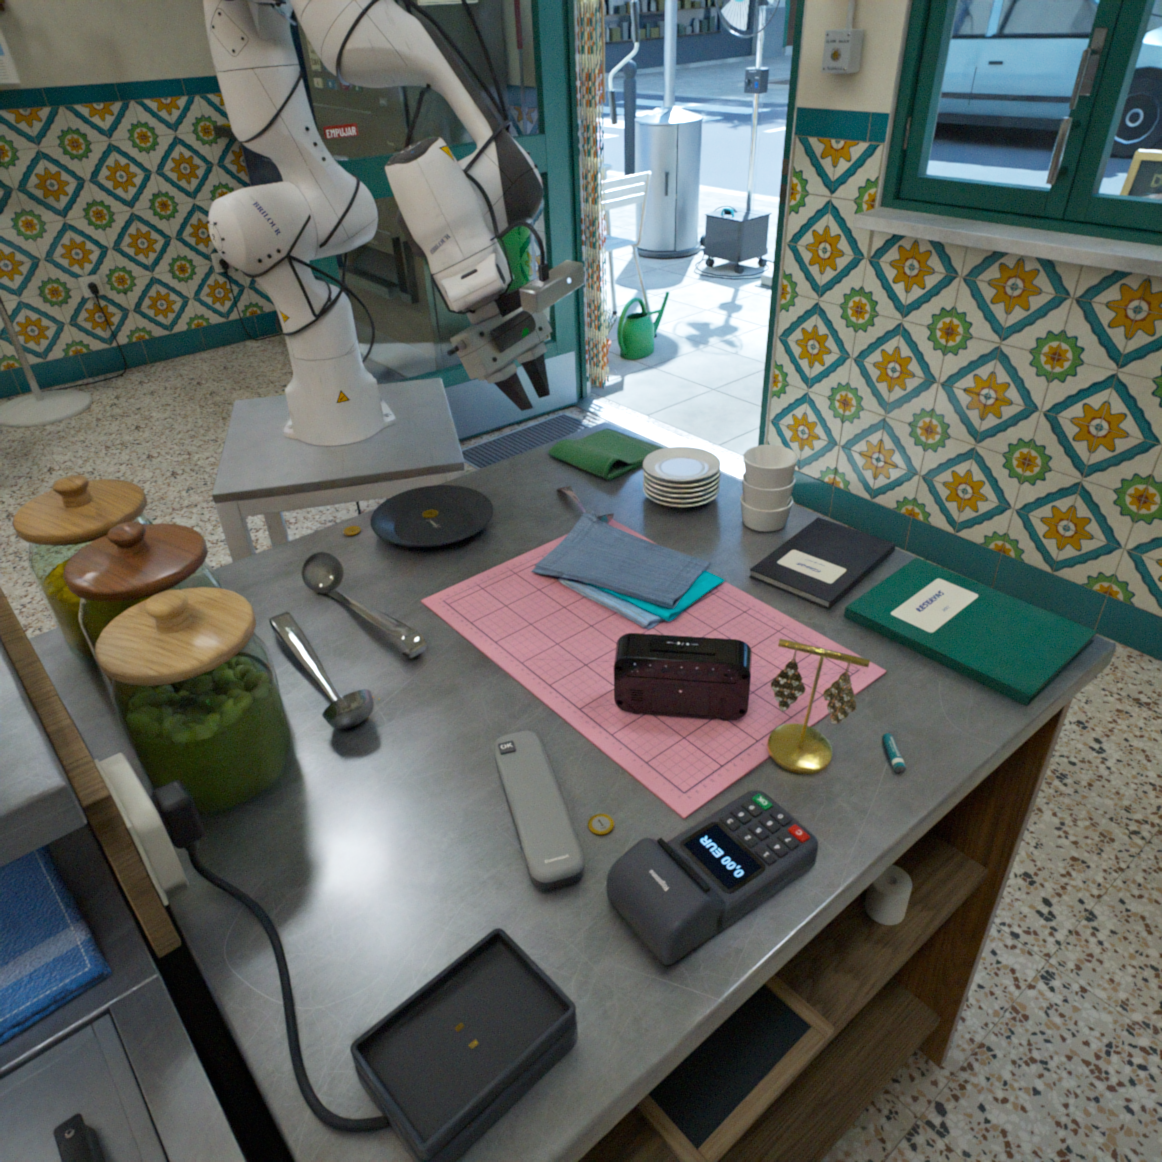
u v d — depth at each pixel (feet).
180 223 13.760
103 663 2.353
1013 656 3.039
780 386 9.318
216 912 2.360
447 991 2.067
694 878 2.198
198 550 2.816
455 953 2.230
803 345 8.890
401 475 4.528
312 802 2.664
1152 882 5.621
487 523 3.904
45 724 2.171
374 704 3.021
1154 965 5.166
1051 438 7.331
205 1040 3.633
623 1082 1.957
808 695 2.961
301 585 3.652
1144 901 5.510
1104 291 6.619
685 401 12.299
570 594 3.506
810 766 2.685
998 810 3.729
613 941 2.240
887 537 8.994
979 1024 4.904
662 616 3.297
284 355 14.463
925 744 2.772
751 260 18.294
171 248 13.819
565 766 2.746
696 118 17.468
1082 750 6.564
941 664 3.087
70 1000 2.100
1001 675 2.960
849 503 9.205
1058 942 5.296
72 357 13.567
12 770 1.861
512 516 4.069
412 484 4.575
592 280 11.610
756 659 3.128
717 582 3.495
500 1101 1.880
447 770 2.751
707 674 2.767
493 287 3.269
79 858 2.446
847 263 8.160
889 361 8.209
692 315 15.456
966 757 2.721
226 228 4.053
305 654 3.171
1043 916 5.440
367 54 3.447
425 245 3.385
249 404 5.308
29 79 11.959
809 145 8.011
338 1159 1.856
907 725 2.844
